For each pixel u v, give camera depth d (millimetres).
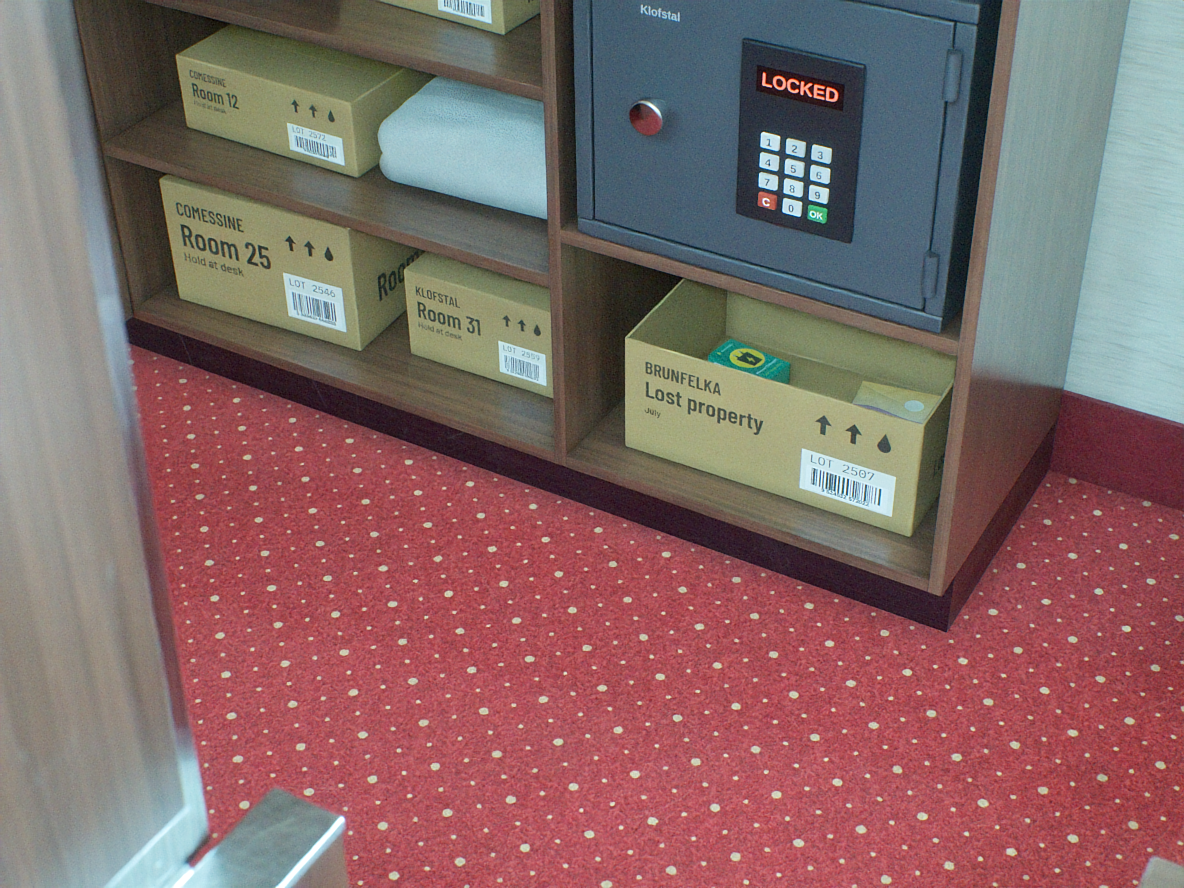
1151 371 2381
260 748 2132
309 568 2389
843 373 2532
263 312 2651
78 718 885
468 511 2480
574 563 2389
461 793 2071
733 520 2302
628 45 2006
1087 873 1967
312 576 2376
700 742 2129
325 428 2638
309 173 2462
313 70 2464
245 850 1023
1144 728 2138
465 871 1981
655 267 2149
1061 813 2035
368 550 2417
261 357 2611
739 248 2074
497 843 2011
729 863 1984
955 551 2185
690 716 2163
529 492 2511
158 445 2610
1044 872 1969
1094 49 2053
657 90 2017
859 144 1917
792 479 2297
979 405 2075
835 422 2214
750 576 2364
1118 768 2088
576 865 1985
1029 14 1784
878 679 2209
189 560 2405
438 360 2572
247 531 2452
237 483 2537
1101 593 2328
